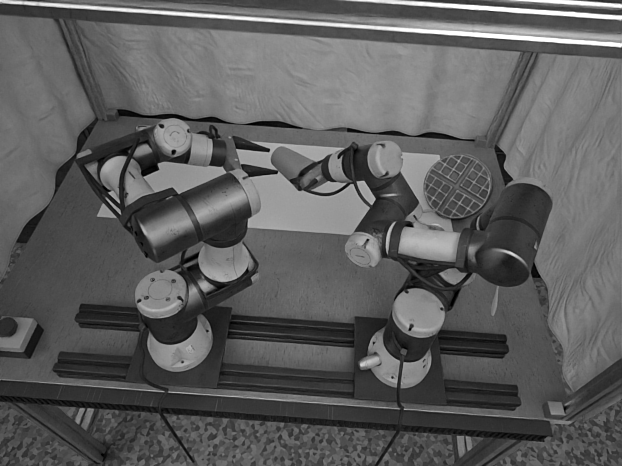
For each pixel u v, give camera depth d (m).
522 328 1.053
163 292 0.784
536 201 0.661
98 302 1.048
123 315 0.994
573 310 0.973
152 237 0.591
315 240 1.191
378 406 0.926
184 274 0.821
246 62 1.327
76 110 1.380
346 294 1.091
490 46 0.327
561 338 1.027
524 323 1.061
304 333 0.977
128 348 0.981
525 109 1.321
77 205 1.232
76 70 1.341
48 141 1.254
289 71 1.343
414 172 1.371
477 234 0.646
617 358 0.838
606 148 0.907
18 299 1.045
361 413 0.919
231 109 1.444
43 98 1.196
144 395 0.923
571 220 1.024
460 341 0.981
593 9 0.311
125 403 0.911
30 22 1.140
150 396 0.922
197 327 0.885
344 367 0.975
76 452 1.445
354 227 1.224
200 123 1.476
